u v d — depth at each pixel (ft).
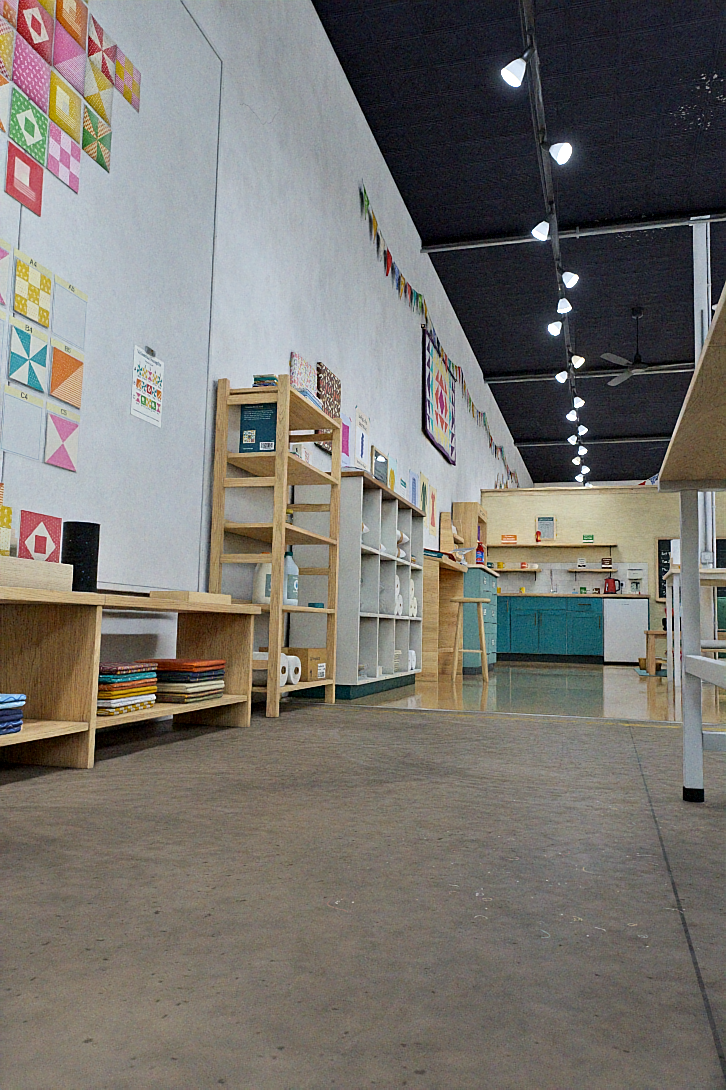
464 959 3.150
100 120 9.159
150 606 7.928
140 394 9.928
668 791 6.658
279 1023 2.606
